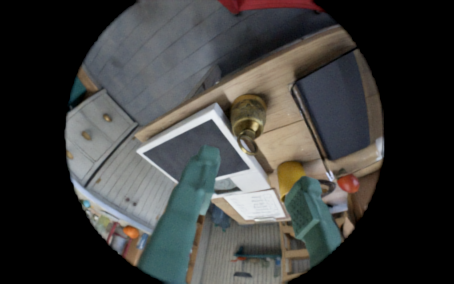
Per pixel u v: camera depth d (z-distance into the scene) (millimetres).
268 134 339
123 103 1372
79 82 1137
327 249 59
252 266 1909
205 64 1037
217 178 407
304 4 559
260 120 238
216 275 2025
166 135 321
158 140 336
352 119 273
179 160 374
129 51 1024
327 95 252
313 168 396
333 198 493
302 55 221
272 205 566
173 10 820
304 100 266
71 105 1105
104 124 1188
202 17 837
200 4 786
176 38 938
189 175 84
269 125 322
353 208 415
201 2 778
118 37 952
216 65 988
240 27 851
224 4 427
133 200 1207
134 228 1112
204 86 700
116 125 1291
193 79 1125
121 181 1173
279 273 1653
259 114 247
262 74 252
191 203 66
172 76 1130
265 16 789
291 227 1694
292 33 826
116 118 1310
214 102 303
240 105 259
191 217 60
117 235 1134
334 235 67
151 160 394
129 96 1308
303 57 223
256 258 1877
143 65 1092
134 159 1355
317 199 95
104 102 1238
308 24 772
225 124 281
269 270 1753
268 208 589
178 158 368
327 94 250
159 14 839
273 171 427
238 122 241
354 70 212
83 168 928
